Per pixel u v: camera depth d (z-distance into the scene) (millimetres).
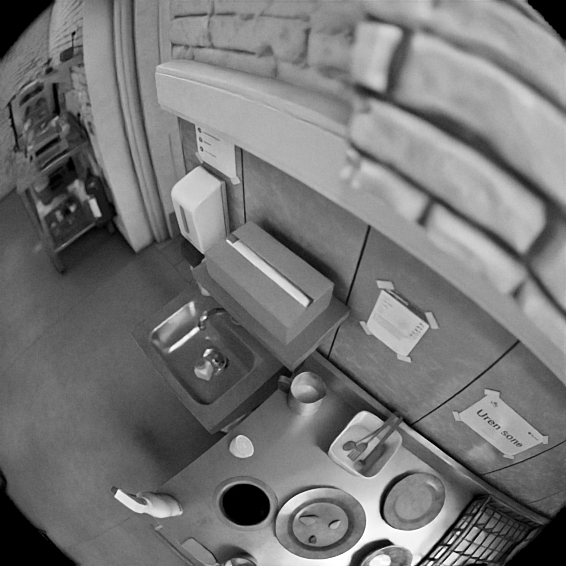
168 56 1421
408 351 592
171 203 2191
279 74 451
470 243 257
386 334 616
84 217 2174
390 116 248
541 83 124
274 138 453
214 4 417
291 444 788
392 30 187
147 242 2345
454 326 471
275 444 786
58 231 2022
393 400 743
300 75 426
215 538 591
